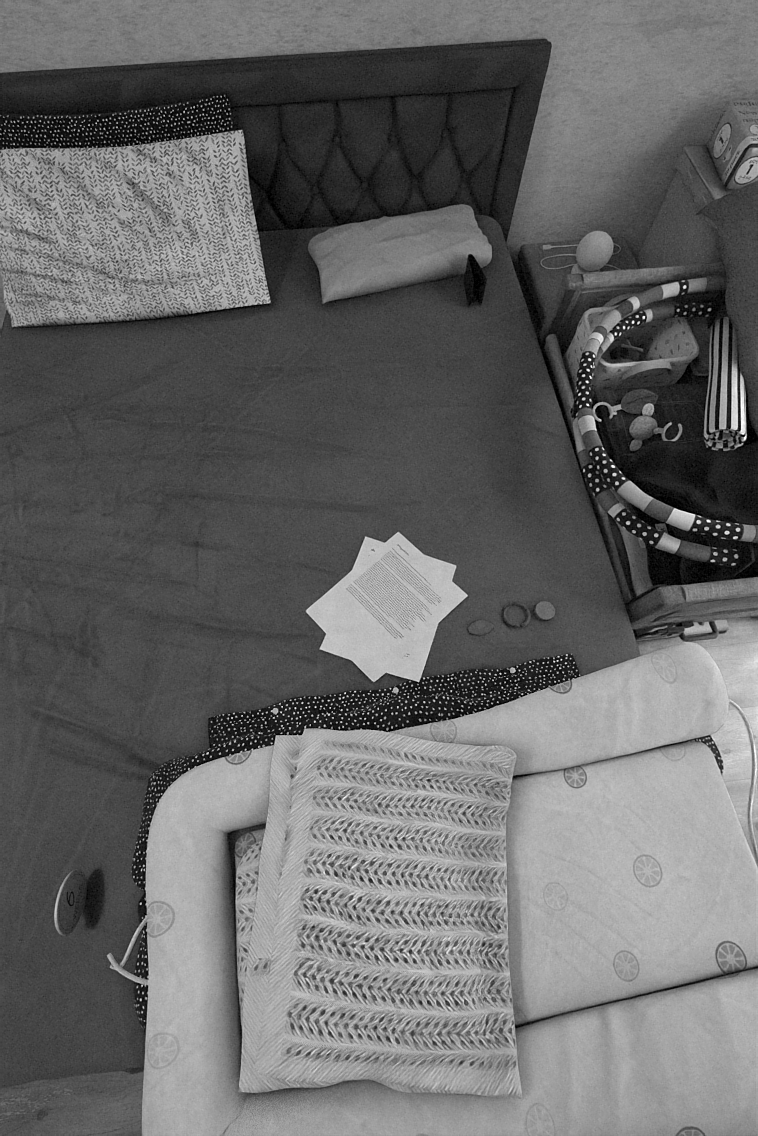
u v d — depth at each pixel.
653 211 1.842
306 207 1.634
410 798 0.812
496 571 1.170
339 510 1.236
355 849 0.760
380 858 0.752
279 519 1.228
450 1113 0.670
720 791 0.852
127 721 1.043
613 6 1.335
